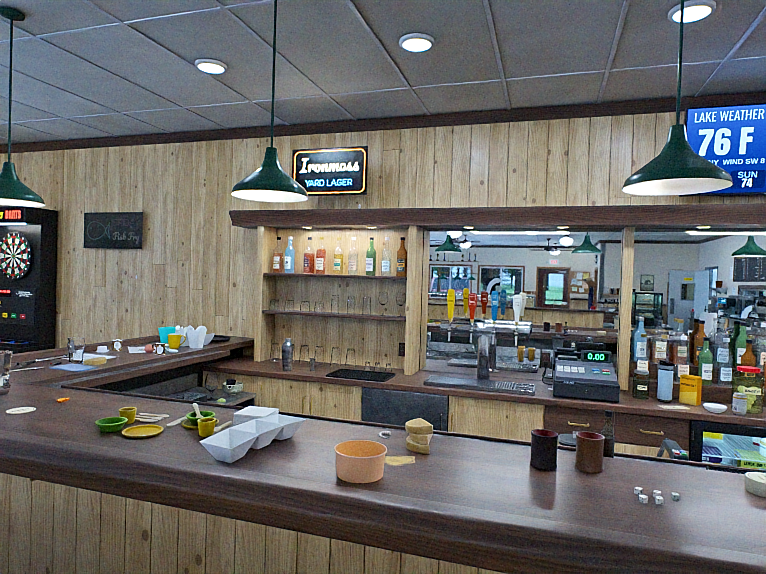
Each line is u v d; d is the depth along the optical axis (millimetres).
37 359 3023
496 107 3815
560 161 3741
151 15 2600
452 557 1117
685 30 2586
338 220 3983
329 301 4285
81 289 5131
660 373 3194
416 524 1149
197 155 4700
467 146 3947
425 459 1591
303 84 3474
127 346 3767
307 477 1420
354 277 3982
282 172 2115
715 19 2472
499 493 1352
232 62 3148
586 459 1522
